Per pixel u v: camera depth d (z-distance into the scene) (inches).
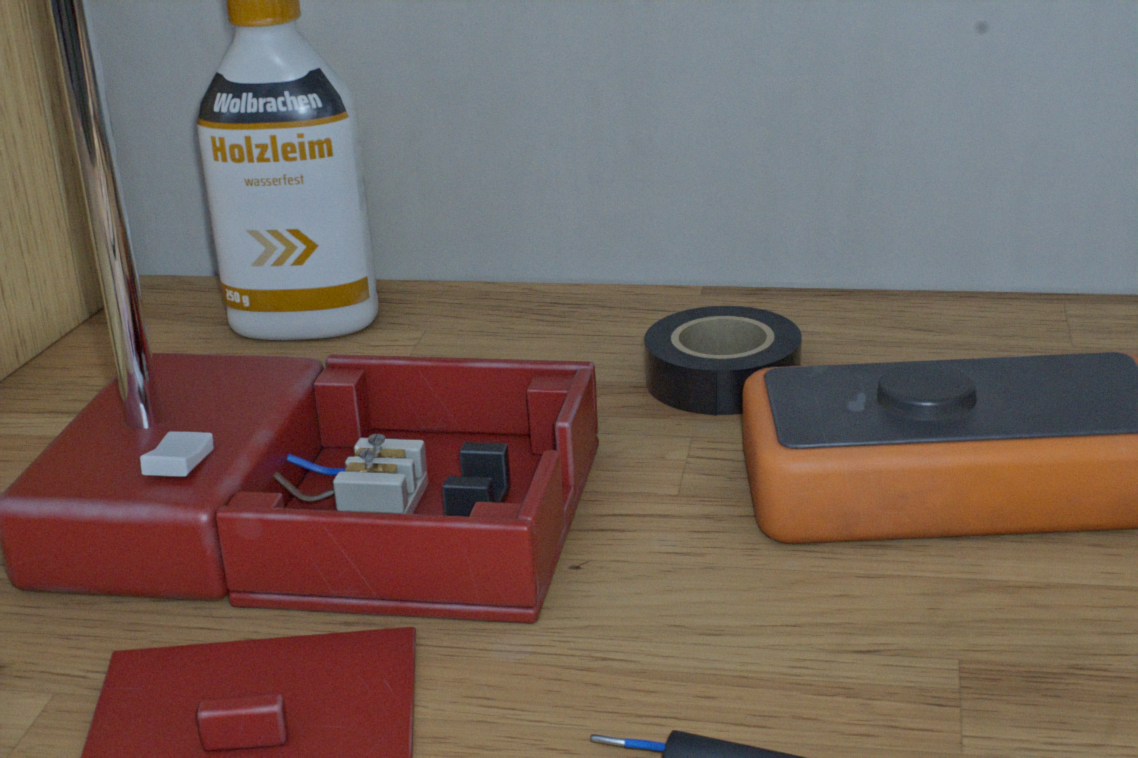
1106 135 29.25
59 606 22.28
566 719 19.56
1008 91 29.22
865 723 19.21
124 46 31.72
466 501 22.73
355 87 31.27
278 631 21.49
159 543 21.75
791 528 22.43
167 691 20.26
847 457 22.08
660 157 30.82
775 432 22.69
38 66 28.81
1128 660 20.01
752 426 23.17
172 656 20.91
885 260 30.92
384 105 31.32
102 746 19.37
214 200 28.60
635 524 23.38
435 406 25.38
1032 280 30.60
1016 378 23.62
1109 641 20.37
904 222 30.55
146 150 32.56
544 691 20.07
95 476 22.42
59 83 29.39
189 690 20.25
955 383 23.00
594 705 19.77
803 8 29.22
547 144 31.09
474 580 21.15
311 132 27.82
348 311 29.31
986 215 30.23
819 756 18.73
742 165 30.62
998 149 29.68
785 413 23.04
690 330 27.43
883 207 30.50
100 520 21.77
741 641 20.77
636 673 20.29
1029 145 29.56
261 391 24.47
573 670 20.41
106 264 22.58
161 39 31.53
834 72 29.61
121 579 22.11
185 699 20.10
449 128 31.29
